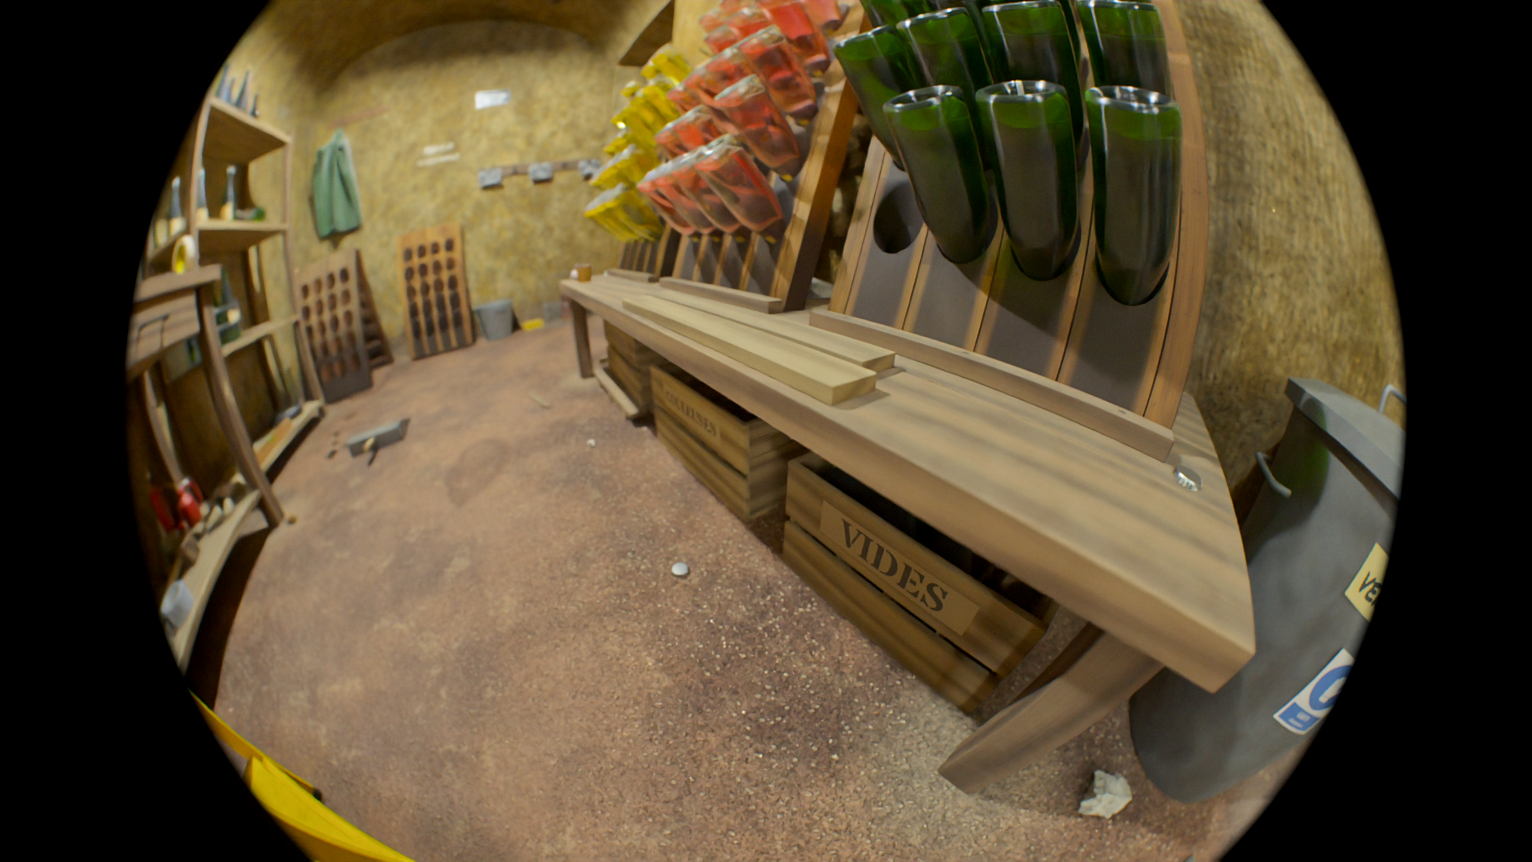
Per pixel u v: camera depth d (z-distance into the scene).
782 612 0.577
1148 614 0.114
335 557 0.478
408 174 1.508
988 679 0.343
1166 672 0.248
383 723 0.240
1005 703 0.379
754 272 0.720
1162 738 0.183
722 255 0.811
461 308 1.983
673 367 1.011
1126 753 0.224
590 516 0.769
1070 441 0.257
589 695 0.410
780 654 0.504
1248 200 0.192
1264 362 0.241
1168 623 0.102
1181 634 0.094
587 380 1.503
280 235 0.794
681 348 0.488
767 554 0.699
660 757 0.342
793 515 0.606
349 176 1.141
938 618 0.397
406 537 0.608
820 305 0.736
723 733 0.383
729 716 0.407
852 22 0.507
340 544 0.517
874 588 0.499
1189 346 0.209
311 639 0.280
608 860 0.196
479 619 0.483
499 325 2.151
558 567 0.628
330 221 1.204
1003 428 0.279
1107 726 0.280
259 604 0.245
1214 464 0.202
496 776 0.255
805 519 0.581
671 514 0.795
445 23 1.069
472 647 0.430
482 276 2.162
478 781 0.237
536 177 2.080
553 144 2.082
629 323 0.653
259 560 0.334
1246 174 0.176
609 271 1.373
